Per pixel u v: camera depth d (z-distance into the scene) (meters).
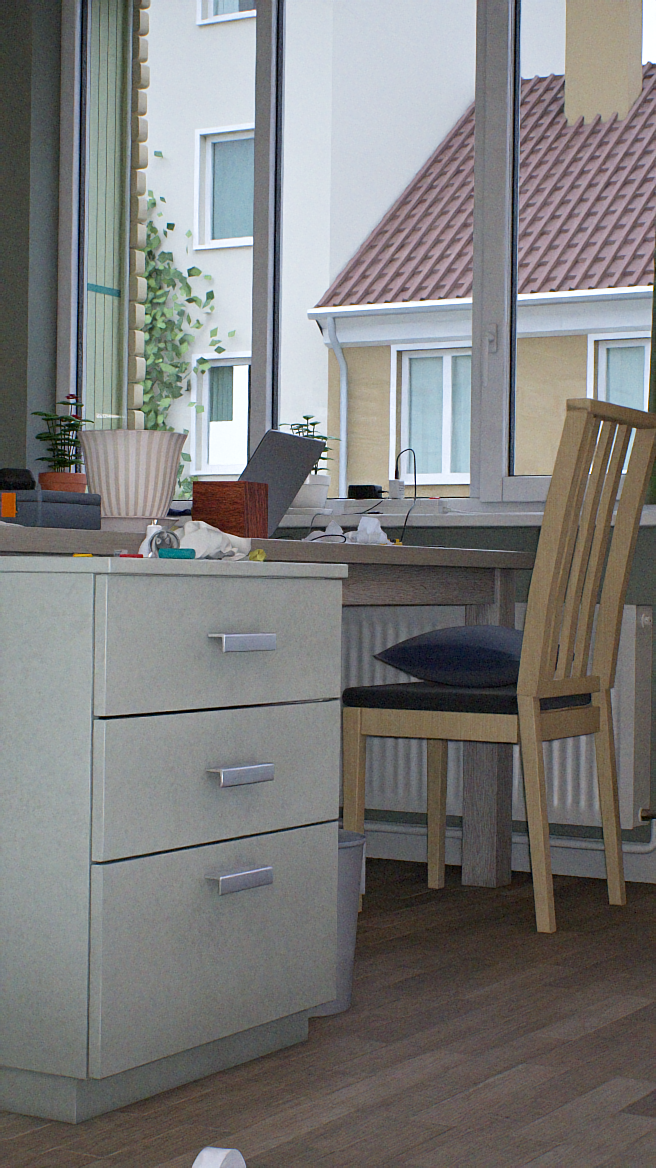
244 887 2.691
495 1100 2.635
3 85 5.594
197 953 2.642
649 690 4.574
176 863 2.598
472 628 4.161
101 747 2.464
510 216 4.952
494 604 4.497
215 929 2.679
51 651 2.501
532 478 4.888
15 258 5.569
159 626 2.559
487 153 4.954
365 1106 2.598
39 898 2.508
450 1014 3.161
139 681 2.523
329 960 2.940
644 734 4.551
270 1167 2.318
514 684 4.370
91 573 2.471
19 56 5.567
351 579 3.941
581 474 4.008
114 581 2.475
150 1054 2.553
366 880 4.585
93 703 2.474
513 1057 2.878
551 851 4.729
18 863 2.525
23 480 3.773
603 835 4.291
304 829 2.874
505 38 4.932
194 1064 2.715
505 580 4.517
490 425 4.946
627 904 4.289
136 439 3.362
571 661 4.147
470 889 4.471
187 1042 2.625
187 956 2.622
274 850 2.804
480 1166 2.334
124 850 2.500
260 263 5.312
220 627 2.680
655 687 4.616
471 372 4.998
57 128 5.647
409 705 4.070
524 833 4.766
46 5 5.598
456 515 4.709
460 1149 2.403
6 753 2.536
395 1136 2.456
